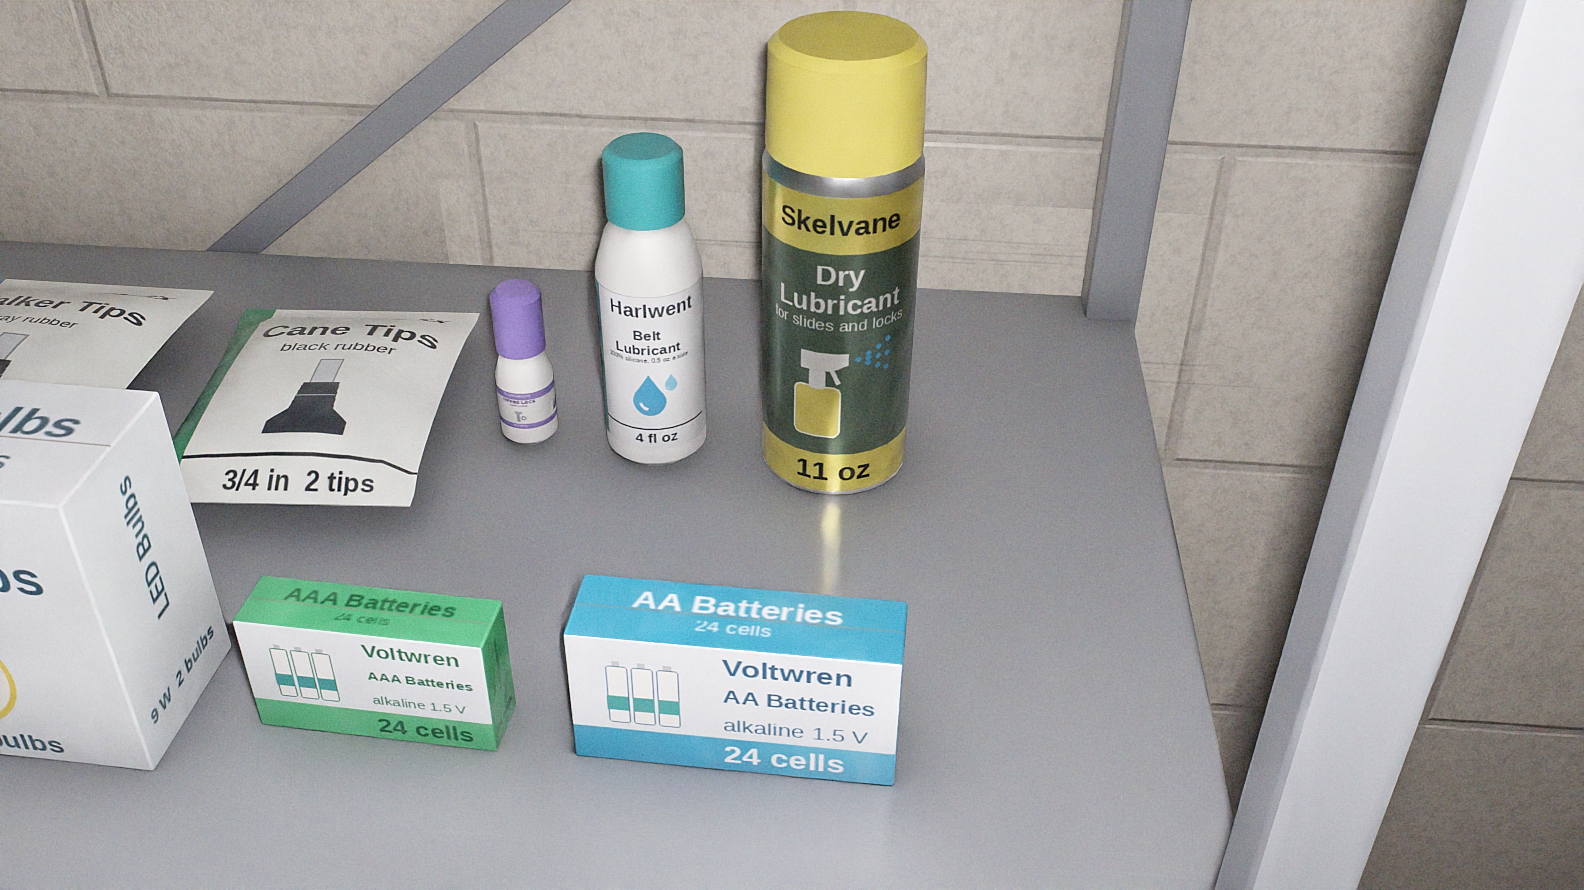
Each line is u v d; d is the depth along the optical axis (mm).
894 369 628
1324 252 799
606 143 796
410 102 778
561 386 726
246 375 677
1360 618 332
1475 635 947
